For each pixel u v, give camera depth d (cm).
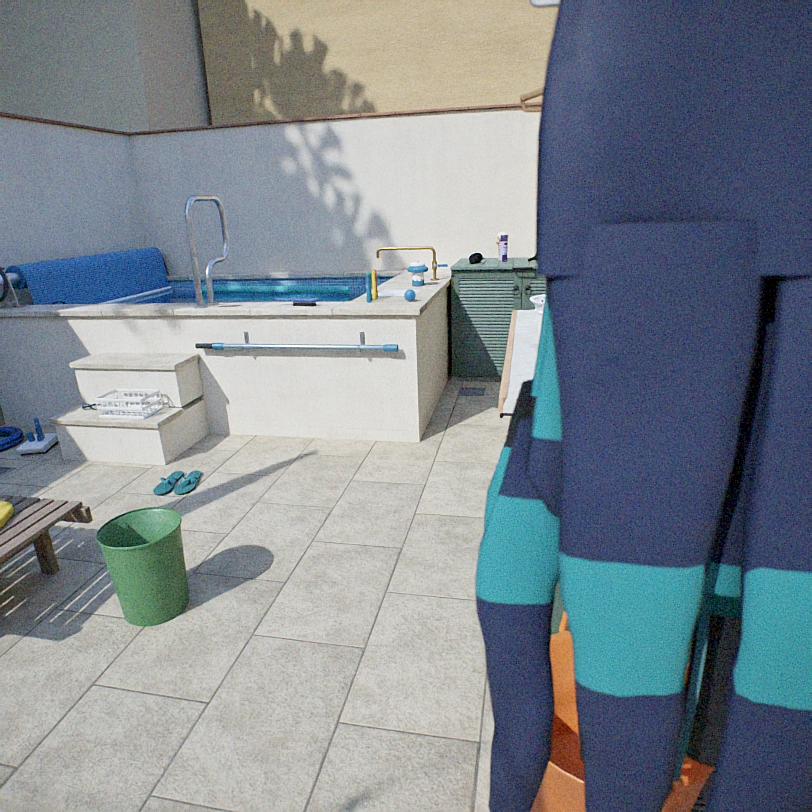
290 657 187.1
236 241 547.4
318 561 238.1
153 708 168.7
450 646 189.4
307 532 260.0
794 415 46.6
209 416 377.3
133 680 179.2
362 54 652.6
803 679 53.3
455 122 476.9
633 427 49.3
